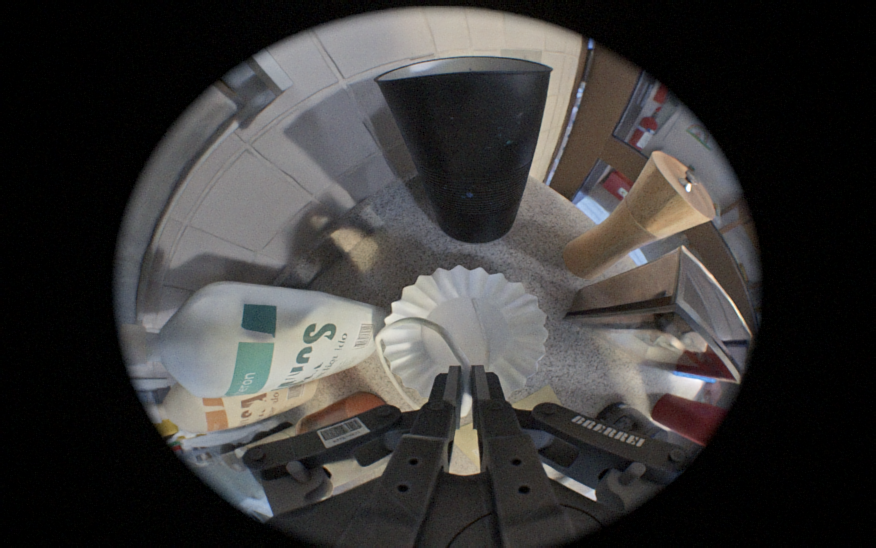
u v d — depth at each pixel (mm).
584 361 173
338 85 75
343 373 221
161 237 57
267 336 76
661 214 62
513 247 220
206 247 110
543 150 335
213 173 70
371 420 52
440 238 239
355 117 115
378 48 51
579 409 158
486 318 207
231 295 59
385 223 261
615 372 160
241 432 168
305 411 217
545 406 52
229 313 57
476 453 165
